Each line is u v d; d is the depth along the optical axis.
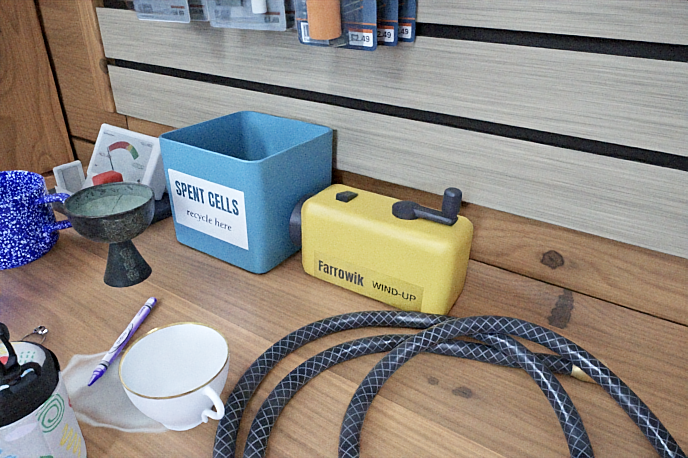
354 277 0.421
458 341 0.363
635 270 0.416
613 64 0.347
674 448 0.281
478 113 0.415
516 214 0.433
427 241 0.370
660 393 0.339
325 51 0.472
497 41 0.396
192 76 0.607
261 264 0.448
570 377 0.351
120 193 0.448
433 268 0.373
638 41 0.334
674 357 0.372
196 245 0.487
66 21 0.715
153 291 0.430
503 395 0.334
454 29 0.410
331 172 0.507
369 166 0.499
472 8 0.383
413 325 0.387
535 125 0.393
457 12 0.391
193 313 0.404
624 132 0.360
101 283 0.439
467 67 0.404
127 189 0.447
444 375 0.349
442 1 0.394
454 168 0.448
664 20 0.320
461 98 0.418
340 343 0.377
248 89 0.548
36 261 0.468
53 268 0.458
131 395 0.268
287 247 0.473
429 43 0.414
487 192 0.440
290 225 0.444
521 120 0.398
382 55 0.442
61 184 0.563
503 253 0.479
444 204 0.373
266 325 0.393
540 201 0.417
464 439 0.301
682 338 0.393
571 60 0.360
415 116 0.463
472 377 0.348
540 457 0.291
